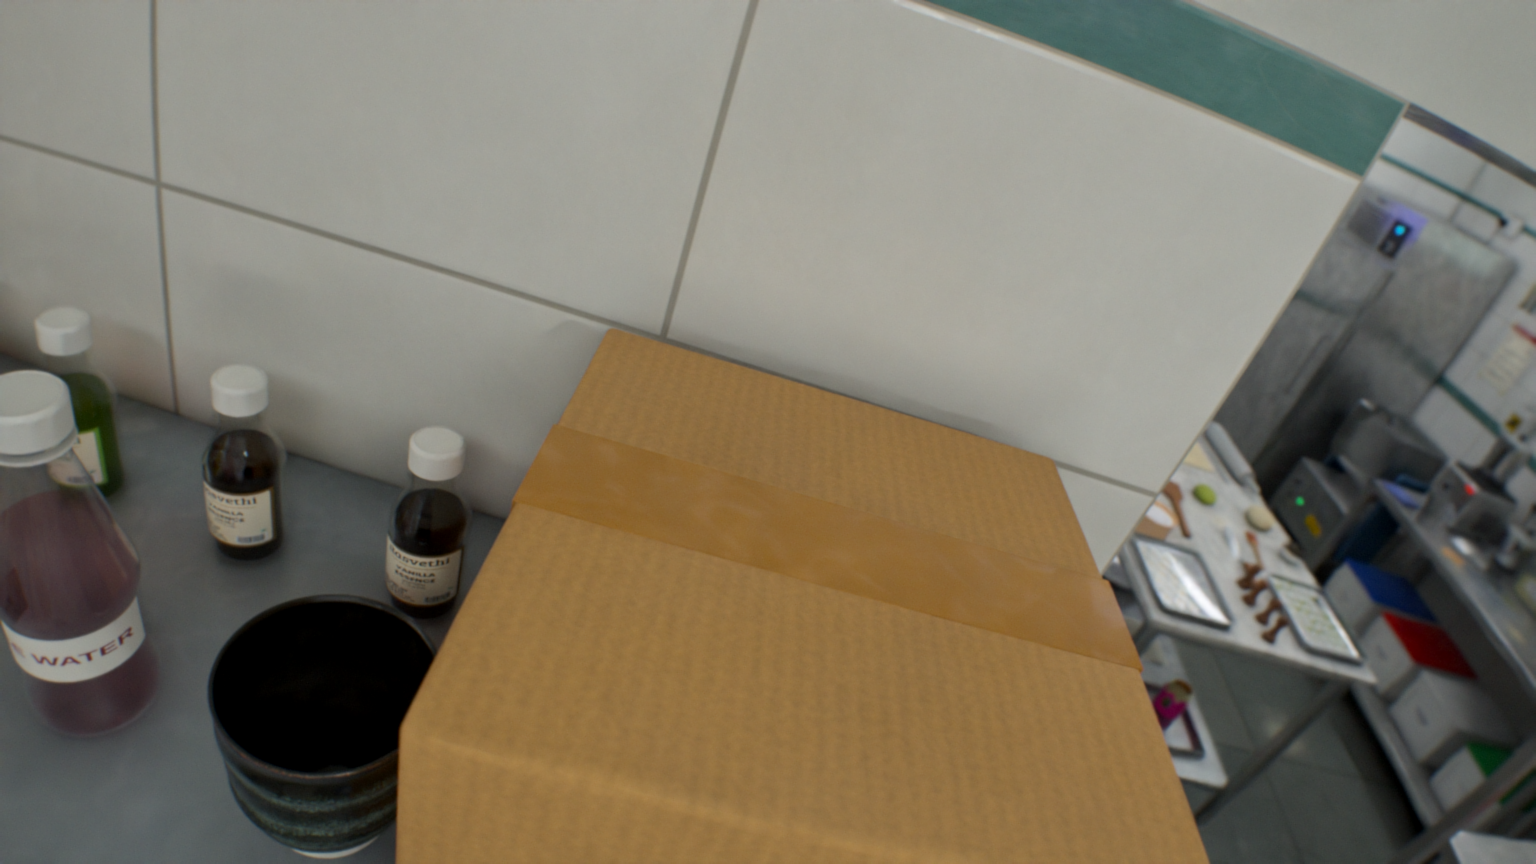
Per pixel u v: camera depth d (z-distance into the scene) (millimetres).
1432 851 1253
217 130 409
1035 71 357
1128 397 435
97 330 485
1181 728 2705
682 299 433
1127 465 457
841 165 388
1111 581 3242
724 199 403
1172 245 390
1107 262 399
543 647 232
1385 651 3215
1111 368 428
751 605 271
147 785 322
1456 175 3936
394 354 471
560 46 373
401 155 408
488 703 212
